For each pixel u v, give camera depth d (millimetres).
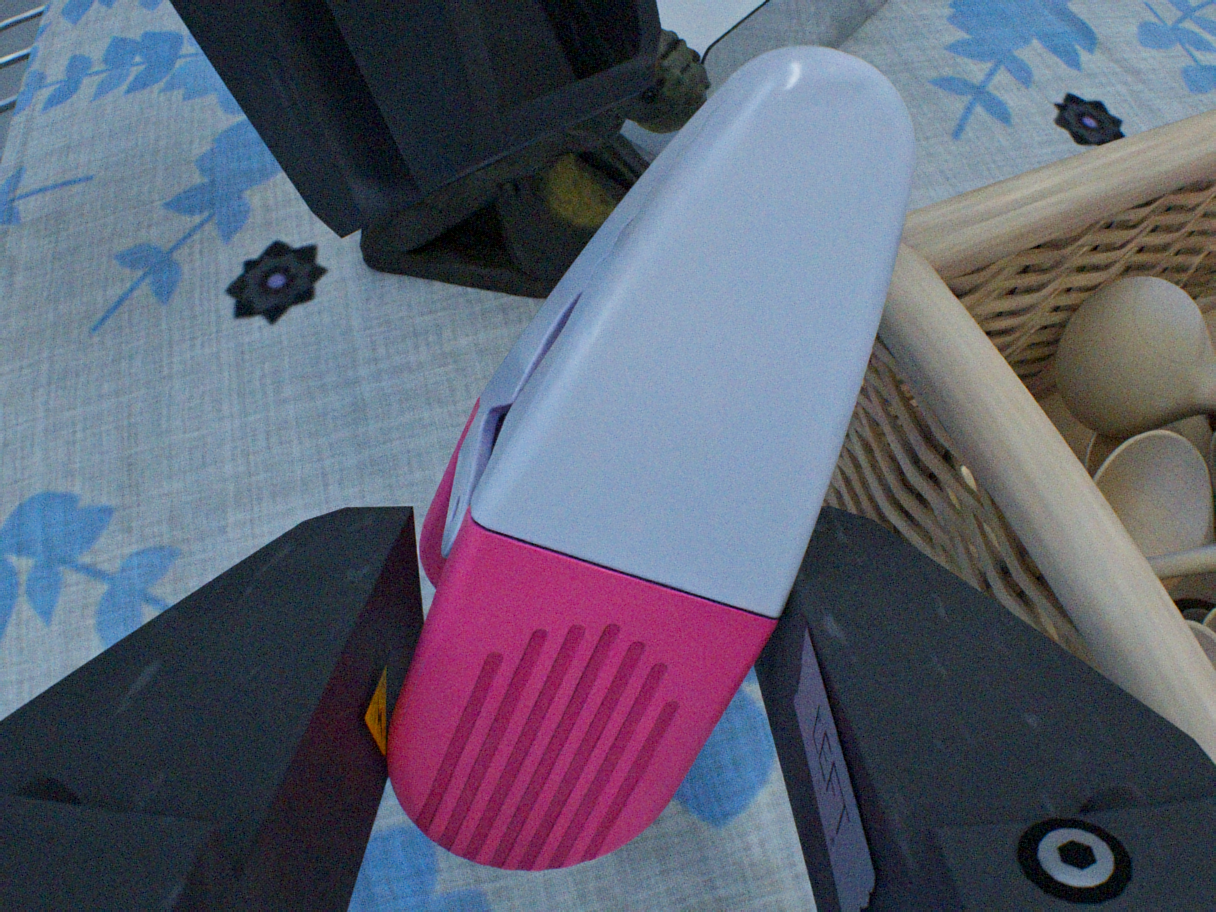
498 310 279
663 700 105
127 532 245
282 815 70
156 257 296
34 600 235
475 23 70
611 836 111
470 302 281
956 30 348
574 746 105
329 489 250
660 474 95
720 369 92
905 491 161
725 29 256
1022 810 65
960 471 149
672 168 89
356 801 92
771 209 87
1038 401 252
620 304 88
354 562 109
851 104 85
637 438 93
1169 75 339
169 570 239
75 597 235
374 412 262
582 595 98
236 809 67
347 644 92
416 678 100
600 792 108
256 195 308
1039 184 146
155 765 71
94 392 269
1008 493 124
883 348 153
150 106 339
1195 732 101
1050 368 244
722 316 90
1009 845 53
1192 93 333
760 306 90
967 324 132
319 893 77
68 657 227
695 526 97
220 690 83
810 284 90
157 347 277
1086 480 119
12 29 386
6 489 253
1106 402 200
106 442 260
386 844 204
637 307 89
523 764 105
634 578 99
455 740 103
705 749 213
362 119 97
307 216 302
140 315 284
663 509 96
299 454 256
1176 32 357
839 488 195
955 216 142
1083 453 242
